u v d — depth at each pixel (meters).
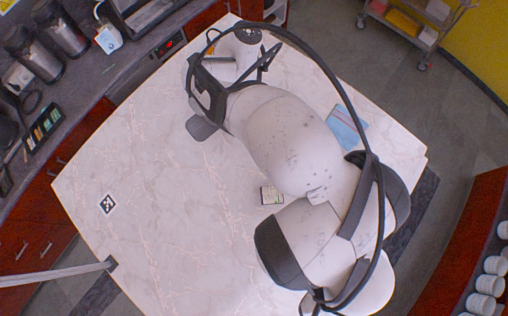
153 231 0.864
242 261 0.825
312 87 1.052
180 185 0.922
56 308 1.394
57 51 1.100
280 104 0.285
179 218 0.880
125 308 1.433
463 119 1.863
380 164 0.246
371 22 2.258
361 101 1.025
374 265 0.214
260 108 0.296
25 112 0.961
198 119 1.008
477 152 1.749
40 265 1.273
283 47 1.133
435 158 1.748
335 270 0.246
